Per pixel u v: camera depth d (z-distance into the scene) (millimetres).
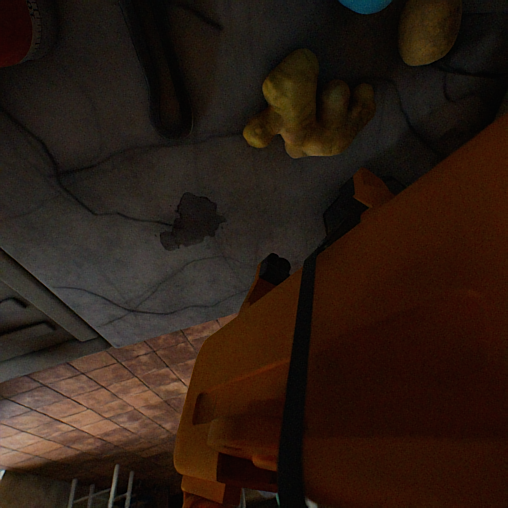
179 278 370
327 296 86
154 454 3222
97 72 213
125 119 237
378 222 80
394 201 78
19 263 304
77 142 240
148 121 242
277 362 96
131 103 230
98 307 370
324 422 58
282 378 92
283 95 226
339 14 224
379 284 69
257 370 105
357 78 258
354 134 258
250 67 233
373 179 124
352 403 60
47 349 412
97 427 2455
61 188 262
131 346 1829
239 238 350
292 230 361
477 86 292
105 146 247
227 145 271
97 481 3323
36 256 301
